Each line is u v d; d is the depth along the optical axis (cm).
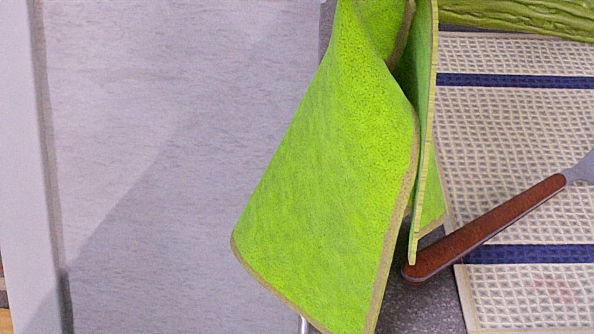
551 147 68.2
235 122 96.5
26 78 92.1
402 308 57.0
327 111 49.1
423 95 48.2
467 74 74.3
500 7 76.2
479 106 71.4
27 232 101.9
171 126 96.9
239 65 93.1
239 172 99.6
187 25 91.1
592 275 59.0
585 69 75.7
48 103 95.9
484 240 59.8
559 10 76.0
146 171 99.8
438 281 58.7
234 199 101.4
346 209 50.1
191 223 103.2
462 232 59.2
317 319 54.7
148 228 103.7
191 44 92.1
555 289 58.1
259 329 110.8
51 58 93.2
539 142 68.5
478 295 57.5
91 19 91.0
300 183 52.5
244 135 97.2
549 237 61.4
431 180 53.5
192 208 102.1
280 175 54.0
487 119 70.2
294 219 53.6
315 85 50.5
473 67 75.1
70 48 92.6
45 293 106.3
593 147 67.0
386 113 47.4
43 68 93.8
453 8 77.2
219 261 105.7
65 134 97.8
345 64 47.2
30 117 94.4
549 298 57.5
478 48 77.1
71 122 97.0
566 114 71.2
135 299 109.0
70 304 109.8
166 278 107.2
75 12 90.6
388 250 49.4
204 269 106.4
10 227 101.6
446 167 66.1
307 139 51.4
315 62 92.7
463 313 56.7
